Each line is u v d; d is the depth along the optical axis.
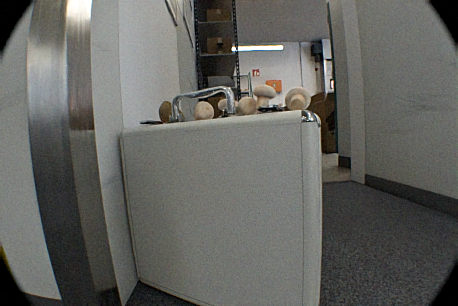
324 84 5.798
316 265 0.303
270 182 0.315
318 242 0.323
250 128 0.320
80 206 0.315
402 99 0.941
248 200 0.334
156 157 0.414
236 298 0.364
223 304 0.379
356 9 1.185
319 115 3.314
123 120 0.502
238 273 0.356
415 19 0.785
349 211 0.879
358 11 1.170
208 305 0.394
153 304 0.429
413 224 0.689
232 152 0.338
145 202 0.442
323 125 3.205
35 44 0.285
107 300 0.353
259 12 4.295
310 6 4.081
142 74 0.650
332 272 0.500
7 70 0.288
